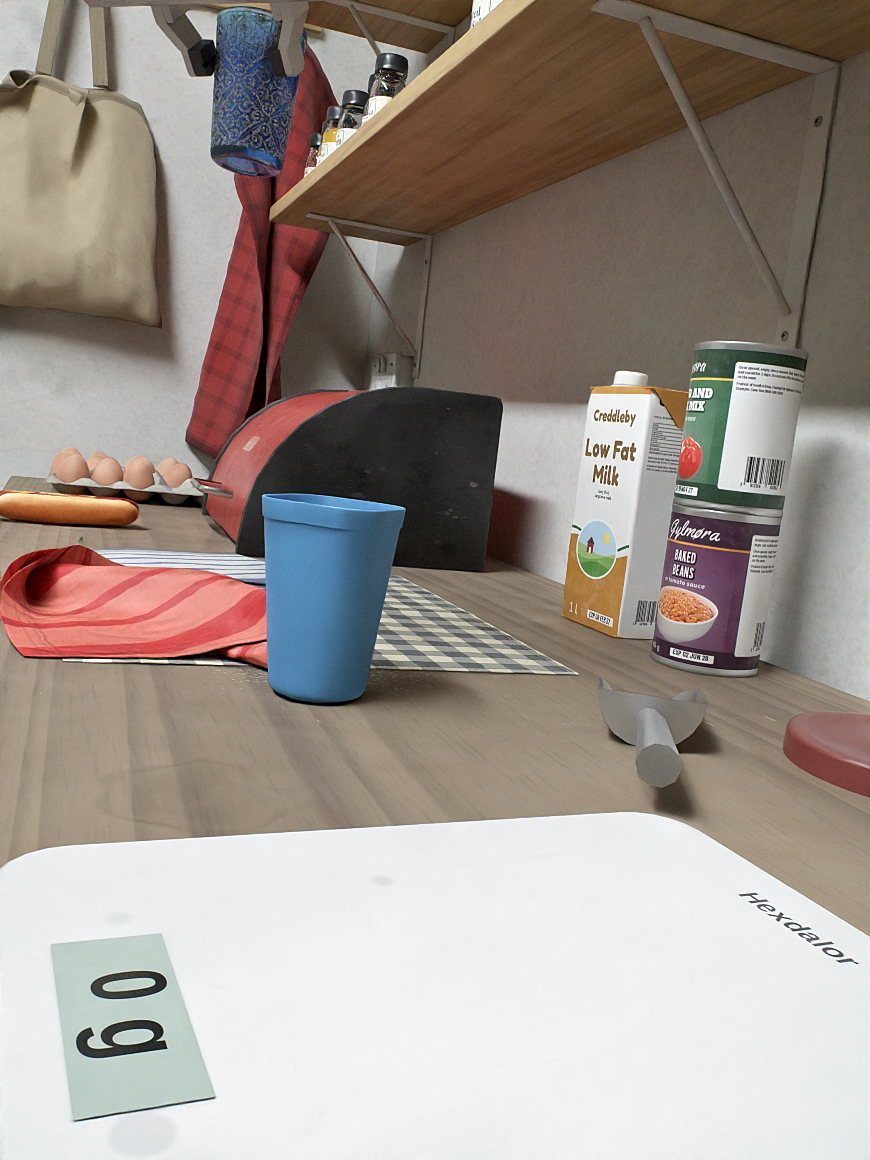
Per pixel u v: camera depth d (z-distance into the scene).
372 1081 0.191
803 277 0.762
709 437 0.674
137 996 0.209
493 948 0.247
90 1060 0.188
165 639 0.585
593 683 0.623
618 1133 0.185
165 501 1.481
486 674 0.615
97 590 0.628
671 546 0.703
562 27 0.735
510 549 1.232
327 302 1.828
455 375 1.438
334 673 0.501
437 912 0.262
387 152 1.120
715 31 0.706
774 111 0.811
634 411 0.773
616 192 1.040
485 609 0.851
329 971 0.228
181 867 0.271
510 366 1.263
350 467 1.020
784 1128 0.191
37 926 0.233
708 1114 0.193
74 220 1.586
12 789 0.357
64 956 0.221
